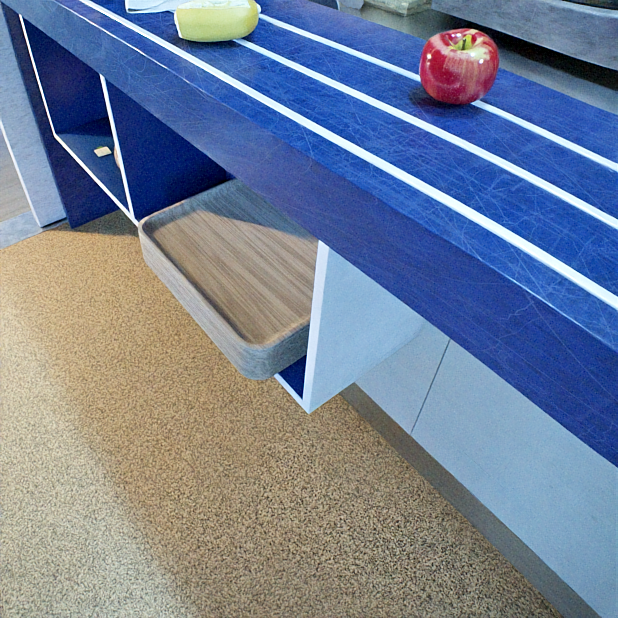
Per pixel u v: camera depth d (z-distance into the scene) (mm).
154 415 1312
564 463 781
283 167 556
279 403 1320
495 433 896
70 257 1786
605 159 479
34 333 1537
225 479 1180
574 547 842
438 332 920
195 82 654
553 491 825
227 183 1168
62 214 1931
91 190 1862
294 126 556
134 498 1156
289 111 578
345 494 1139
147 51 742
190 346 1470
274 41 746
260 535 1082
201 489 1165
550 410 383
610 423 342
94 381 1399
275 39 752
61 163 1735
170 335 1504
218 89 635
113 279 1693
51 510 1140
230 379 1381
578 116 548
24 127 1669
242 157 621
